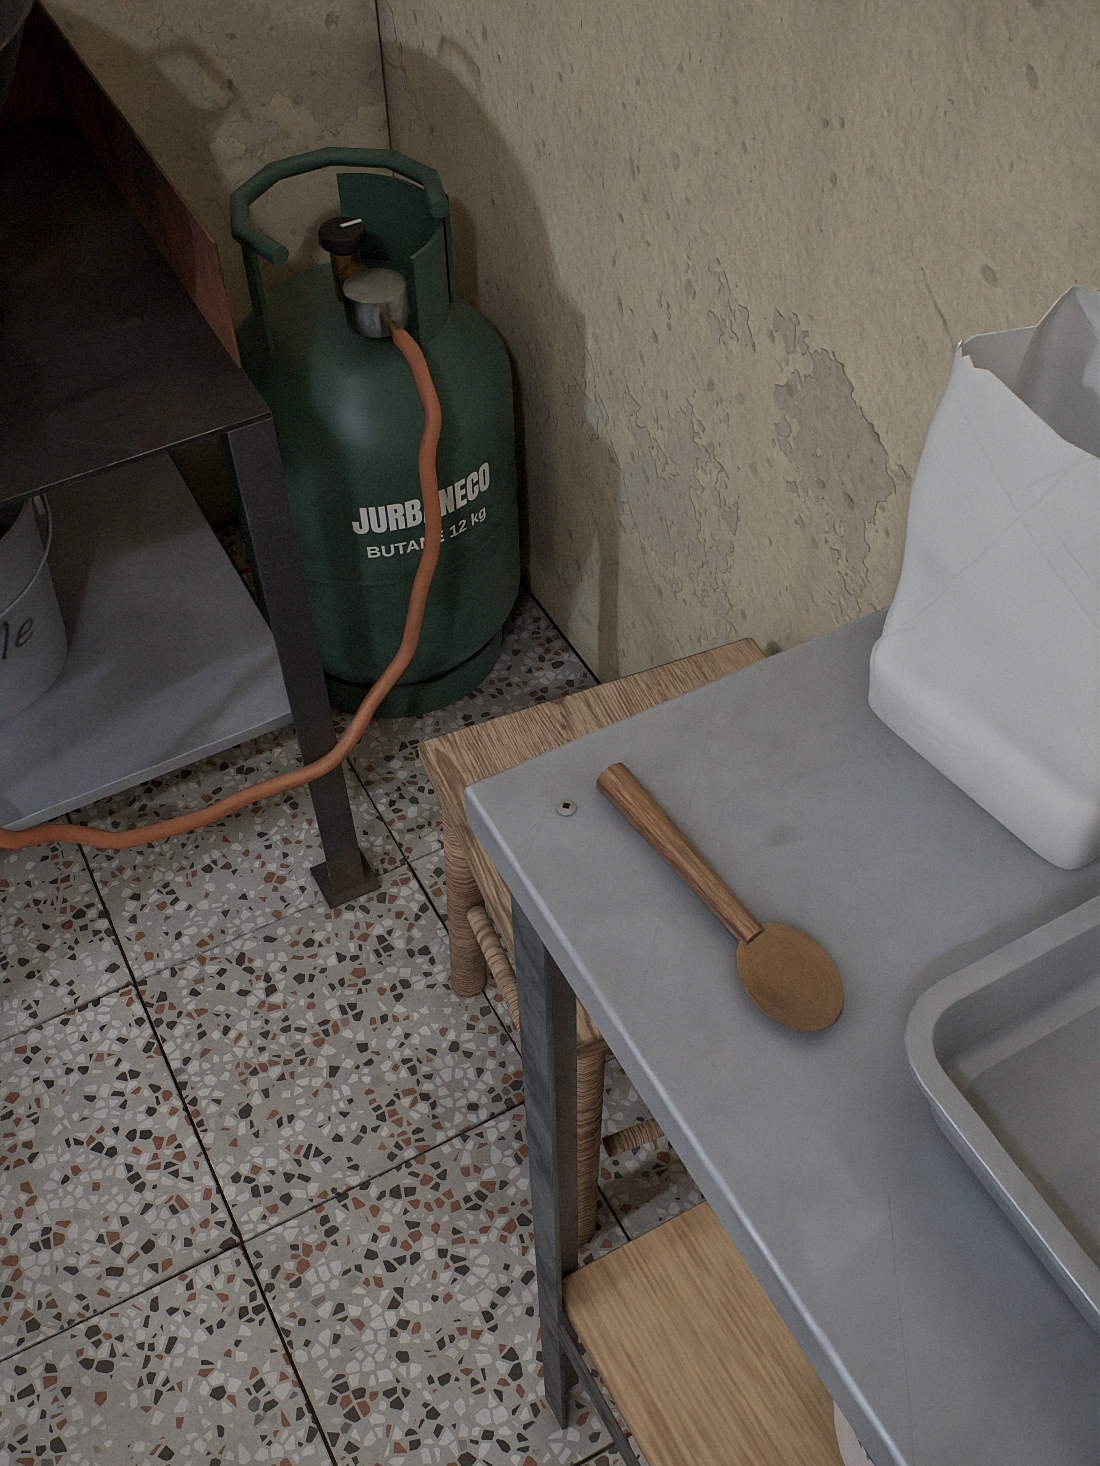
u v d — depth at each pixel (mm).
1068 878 525
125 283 1150
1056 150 744
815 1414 895
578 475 1493
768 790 554
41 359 1085
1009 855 532
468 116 1394
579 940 512
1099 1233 437
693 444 1238
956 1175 453
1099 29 688
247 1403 1167
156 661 1362
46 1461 1138
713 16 970
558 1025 704
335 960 1438
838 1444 880
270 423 1045
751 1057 481
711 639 1355
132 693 1336
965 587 490
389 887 1494
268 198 1580
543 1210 830
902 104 836
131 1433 1152
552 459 1540
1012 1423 405
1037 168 761
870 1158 457
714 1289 947
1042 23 719
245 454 1053
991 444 450
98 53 1386
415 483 1365
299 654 1221
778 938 500
